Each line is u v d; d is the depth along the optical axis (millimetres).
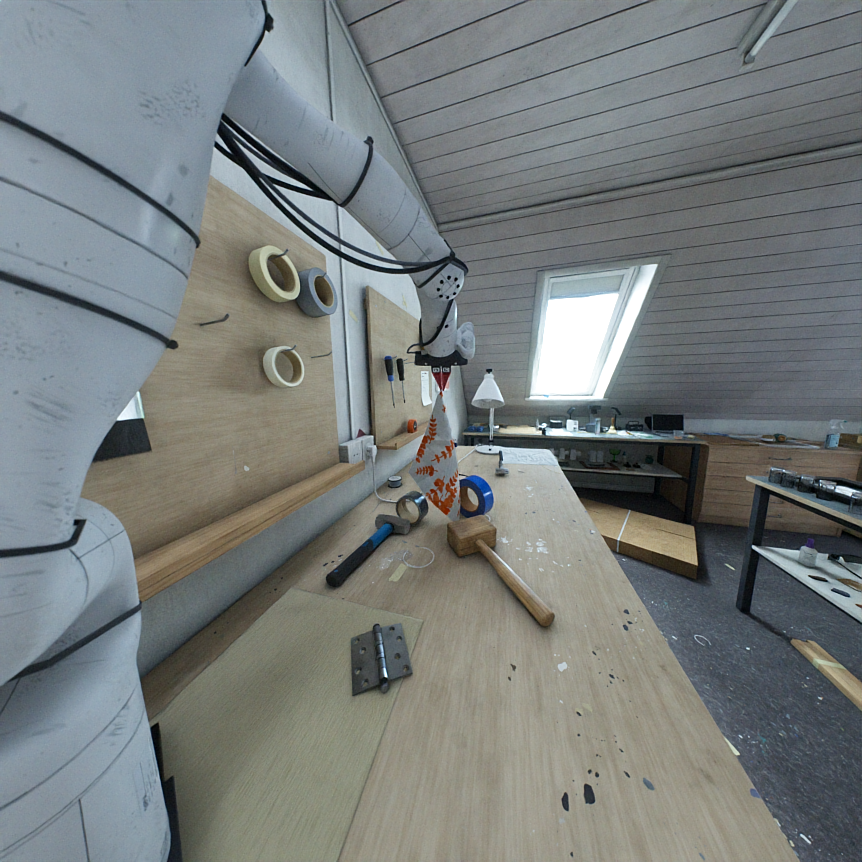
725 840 250
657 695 366
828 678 1173
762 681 1171
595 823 261
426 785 287
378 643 432
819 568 1272
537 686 379
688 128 1233
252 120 237
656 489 2974
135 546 374
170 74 148
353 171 274
